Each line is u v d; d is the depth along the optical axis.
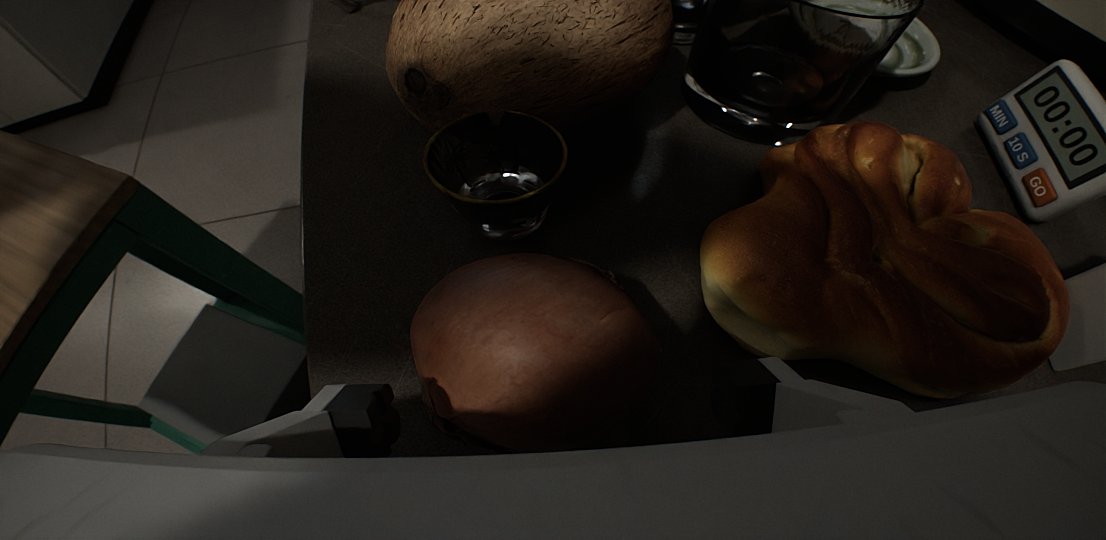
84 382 1.087
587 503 0.058
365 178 0.240
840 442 0.064
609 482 0.062
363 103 0.263
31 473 0.063
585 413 0.131
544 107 0.187
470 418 0.136
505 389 0.127
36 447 0.072
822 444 0.064
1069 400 0.062
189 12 1.751
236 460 0.071
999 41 0.291
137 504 0.058
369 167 0.243
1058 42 0.257
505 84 0.176
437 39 0.171
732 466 0.062
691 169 0.239
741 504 0.054
